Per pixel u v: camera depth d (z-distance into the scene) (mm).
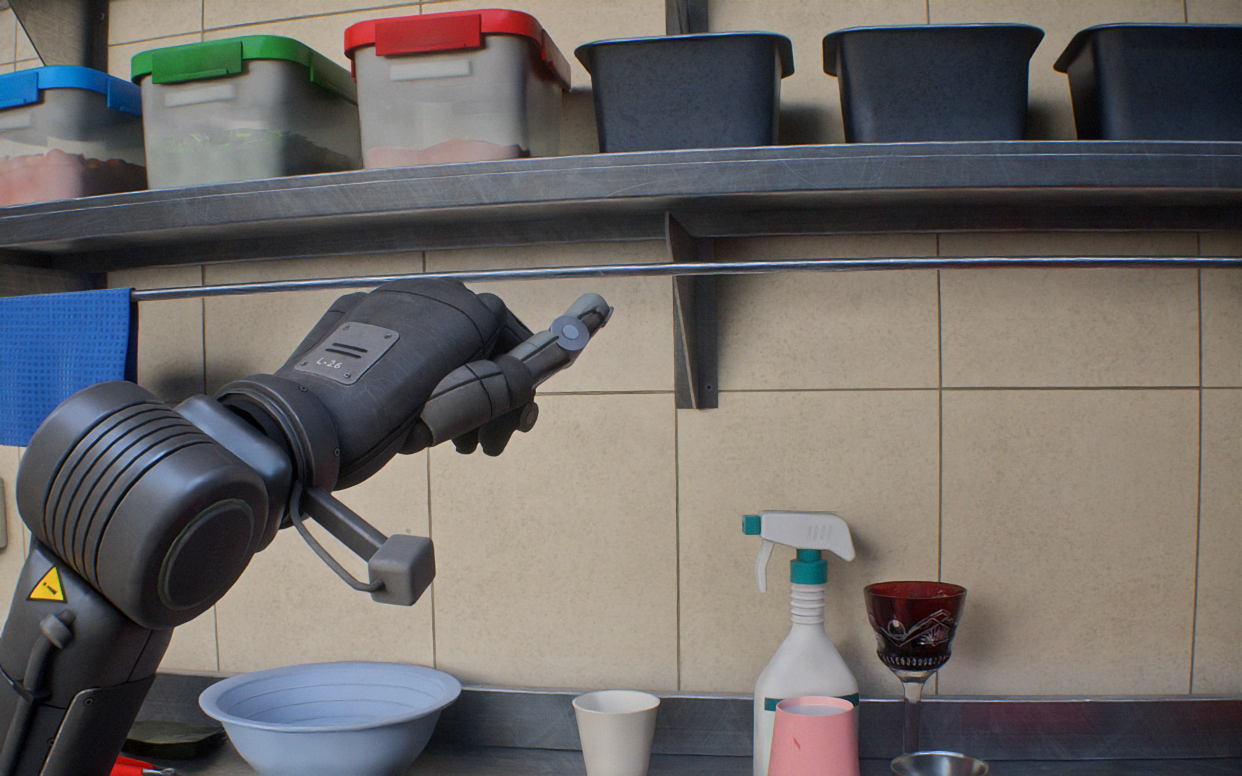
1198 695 1068
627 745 1039
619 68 937
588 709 1092
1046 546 1101
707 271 900
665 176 875
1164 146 796
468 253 1199
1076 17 1055
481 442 618
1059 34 1060
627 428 1179
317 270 1235
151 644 458
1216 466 1060
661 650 1188
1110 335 1074
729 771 1114
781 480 1151
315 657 1268
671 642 1185
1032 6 1064
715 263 898
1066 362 1085
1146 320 1065
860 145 843
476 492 1216
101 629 432
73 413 432
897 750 1124
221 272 1258
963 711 1108
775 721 917
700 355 1155
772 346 1143
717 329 1153
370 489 1240
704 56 922
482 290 1199
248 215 947
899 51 890
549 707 1194
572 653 1208
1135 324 1068
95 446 425
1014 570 1109
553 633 1210
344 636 1259
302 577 1264
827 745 887
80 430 429
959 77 883
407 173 917
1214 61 838
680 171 872
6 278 1140
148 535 410
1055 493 1096
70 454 428
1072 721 1086
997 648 1118
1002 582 1113
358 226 1177
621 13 1148
